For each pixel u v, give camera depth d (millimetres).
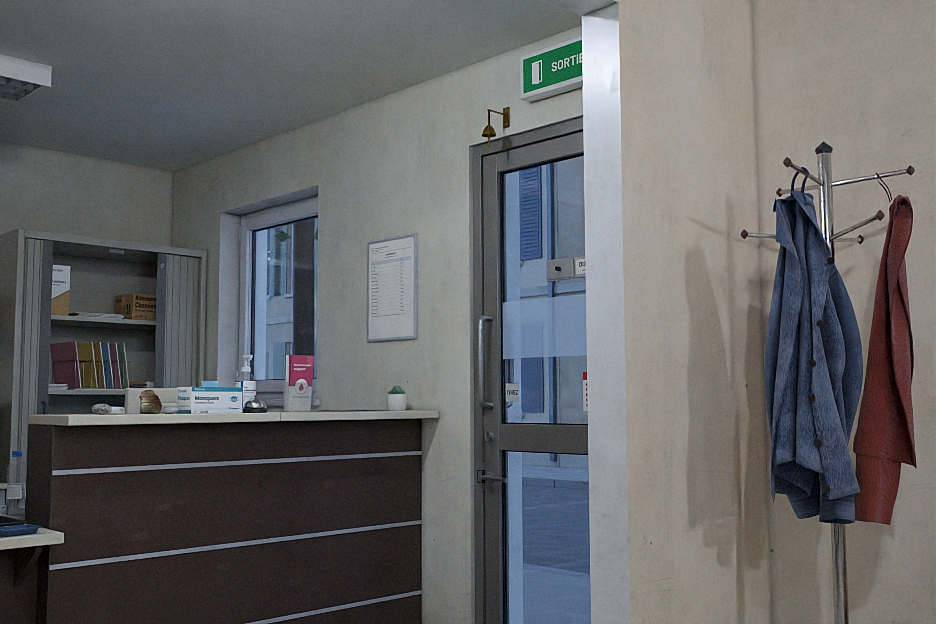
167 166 5488
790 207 2332
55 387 4708
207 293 5244
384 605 3732
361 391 4231
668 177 2568
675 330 2543
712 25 2785
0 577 2826
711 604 2578
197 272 5240
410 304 4011
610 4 2470
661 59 2582
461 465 3756
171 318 5086
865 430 2322
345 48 3665
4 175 4942
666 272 2531
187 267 5192
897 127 2623
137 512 3052
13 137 4876
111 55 3729
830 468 2175
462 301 3806
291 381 3595
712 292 2688
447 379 3841
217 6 3271
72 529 2905
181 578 3143
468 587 3689
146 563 3062
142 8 3285
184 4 3253
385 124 4221
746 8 2937
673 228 2569
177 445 3164
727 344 2726
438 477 3845
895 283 2266
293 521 3463
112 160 5347
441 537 3812
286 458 3455
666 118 2580
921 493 2522
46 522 2877
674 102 2613
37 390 4574
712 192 2723
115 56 3740
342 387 4330
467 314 3782
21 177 5002
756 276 2871
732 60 2854
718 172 2754
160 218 5540
